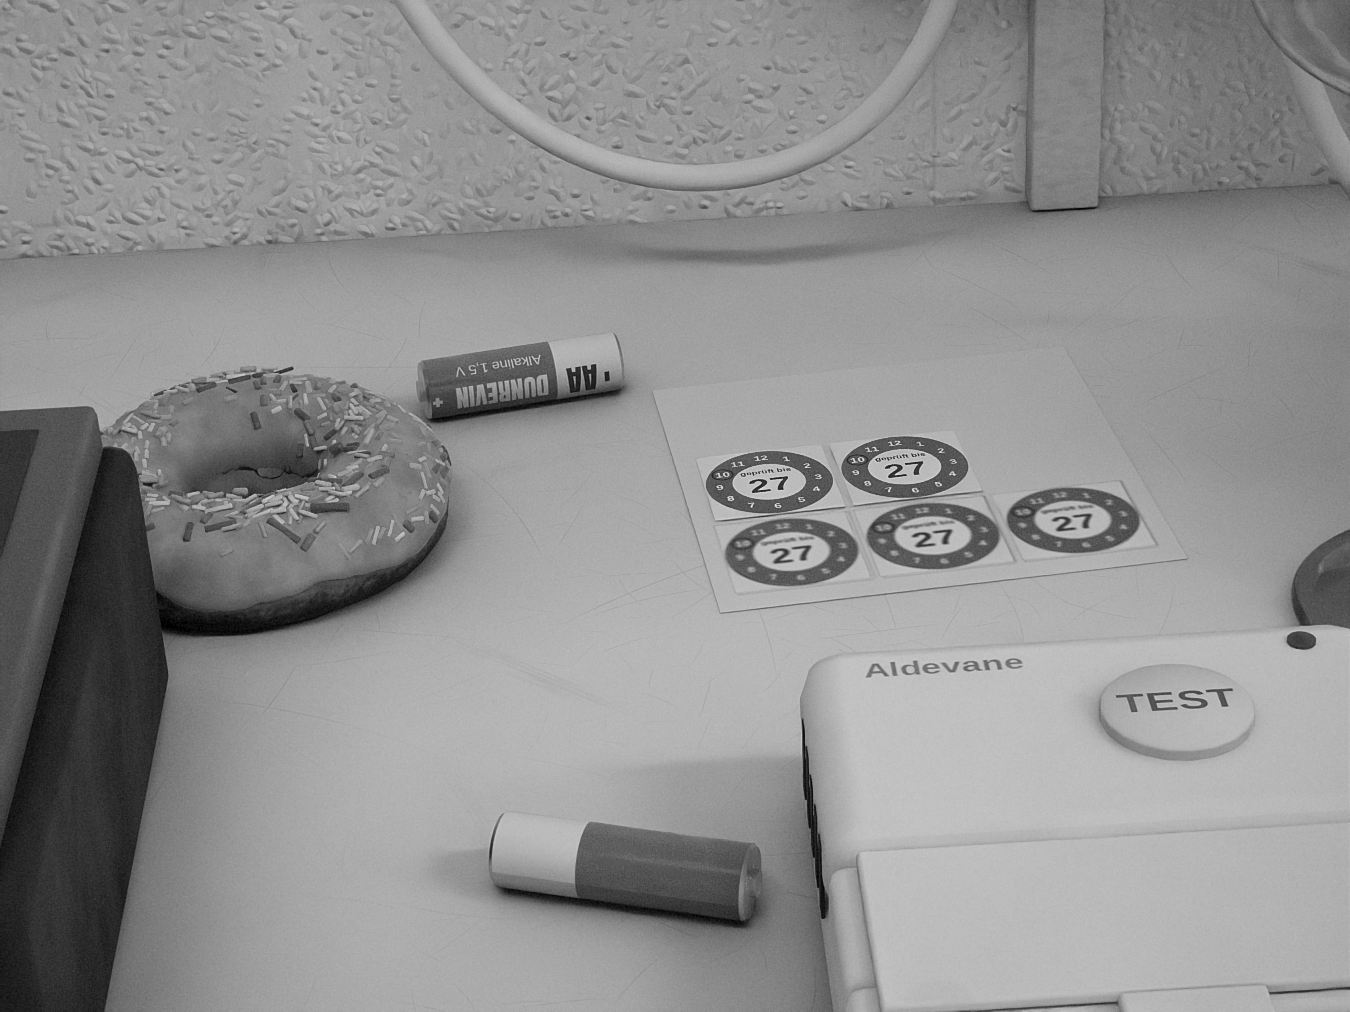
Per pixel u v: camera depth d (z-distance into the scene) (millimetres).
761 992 523
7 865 466
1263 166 813
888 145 804
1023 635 620
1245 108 804
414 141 797
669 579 646
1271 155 811
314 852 564
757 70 791
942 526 660
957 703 536
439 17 780
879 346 739
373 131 795
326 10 777
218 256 801
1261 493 668
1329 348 728
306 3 776
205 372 741
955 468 681
